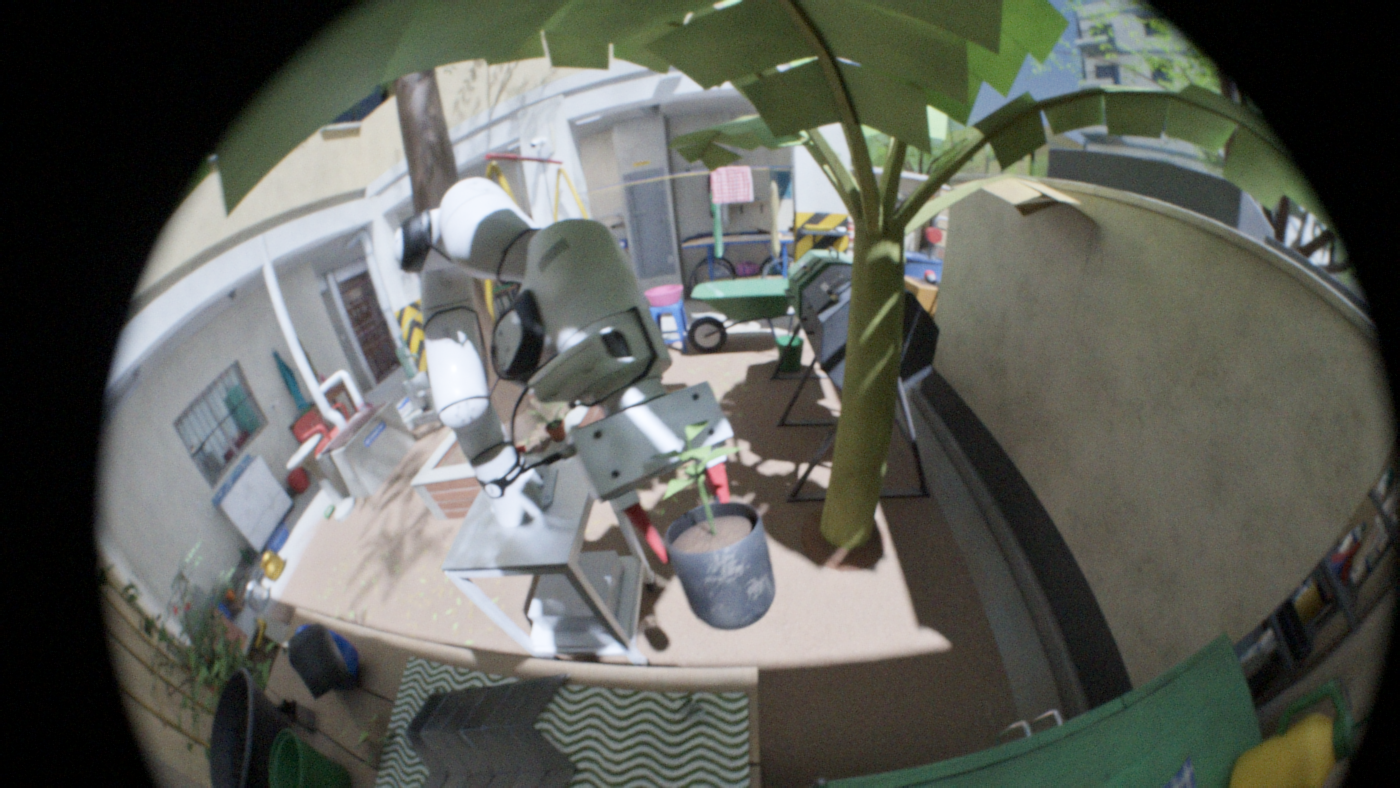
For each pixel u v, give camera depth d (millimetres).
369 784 240
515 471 731
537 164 1871
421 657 393
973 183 632
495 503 747
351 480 1919
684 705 360
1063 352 948
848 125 372
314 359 2364
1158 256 406
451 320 467
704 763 325
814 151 703
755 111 2748
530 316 256
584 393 265
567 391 235
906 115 290
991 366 1433
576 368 211
